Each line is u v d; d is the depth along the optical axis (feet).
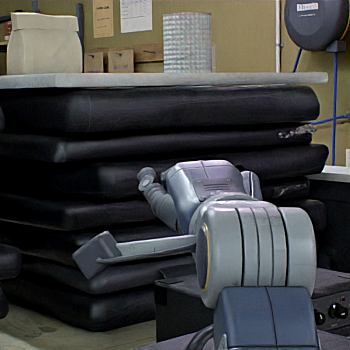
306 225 1.748
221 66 14.271
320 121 12.529
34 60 4.725
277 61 13.160
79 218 3.814
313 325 1.649
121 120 3.799
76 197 4.090
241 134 4.368
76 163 3.939
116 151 3.913
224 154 4.251
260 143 4.455
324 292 3.126
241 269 1.703
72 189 3.920
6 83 3.950
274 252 1.712
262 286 1.711
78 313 3.927
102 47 16.807
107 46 16.772
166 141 4.077
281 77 4.527
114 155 3.913
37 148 3.857
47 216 3.898
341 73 12.315
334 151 12.038
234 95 4.181
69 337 3.833
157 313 3.268
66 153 3.756
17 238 4.288
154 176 2.506
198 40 6.031
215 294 1.721
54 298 4.111
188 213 2.156
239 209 1.782
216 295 1.723
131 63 15.841
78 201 3.889
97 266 1.895
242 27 13.809
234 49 13.996
